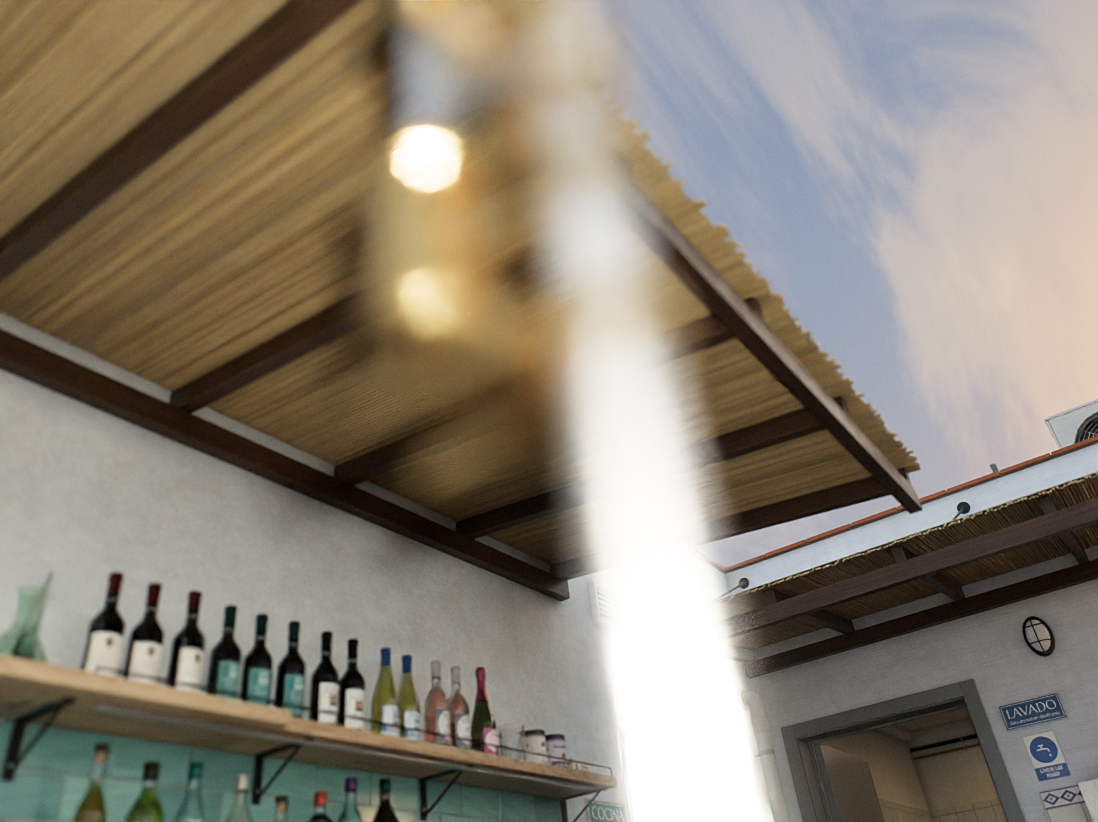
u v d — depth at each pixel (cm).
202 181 185.5
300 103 170.6
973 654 452.4
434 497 324.9
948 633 463.5
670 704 19.2
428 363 26.7
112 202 190.2
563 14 32.1
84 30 154.2
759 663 513.2
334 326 218.7
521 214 30.1
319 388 257.9
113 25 155.0
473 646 323.3
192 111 160.4
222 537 251.4
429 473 31.4
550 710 345.9
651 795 18.5
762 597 420.7
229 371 240.9
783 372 227.0
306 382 254.6
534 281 217.0
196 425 254.1
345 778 241.1
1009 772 422.4
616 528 21.9
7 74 161.3
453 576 330.3
